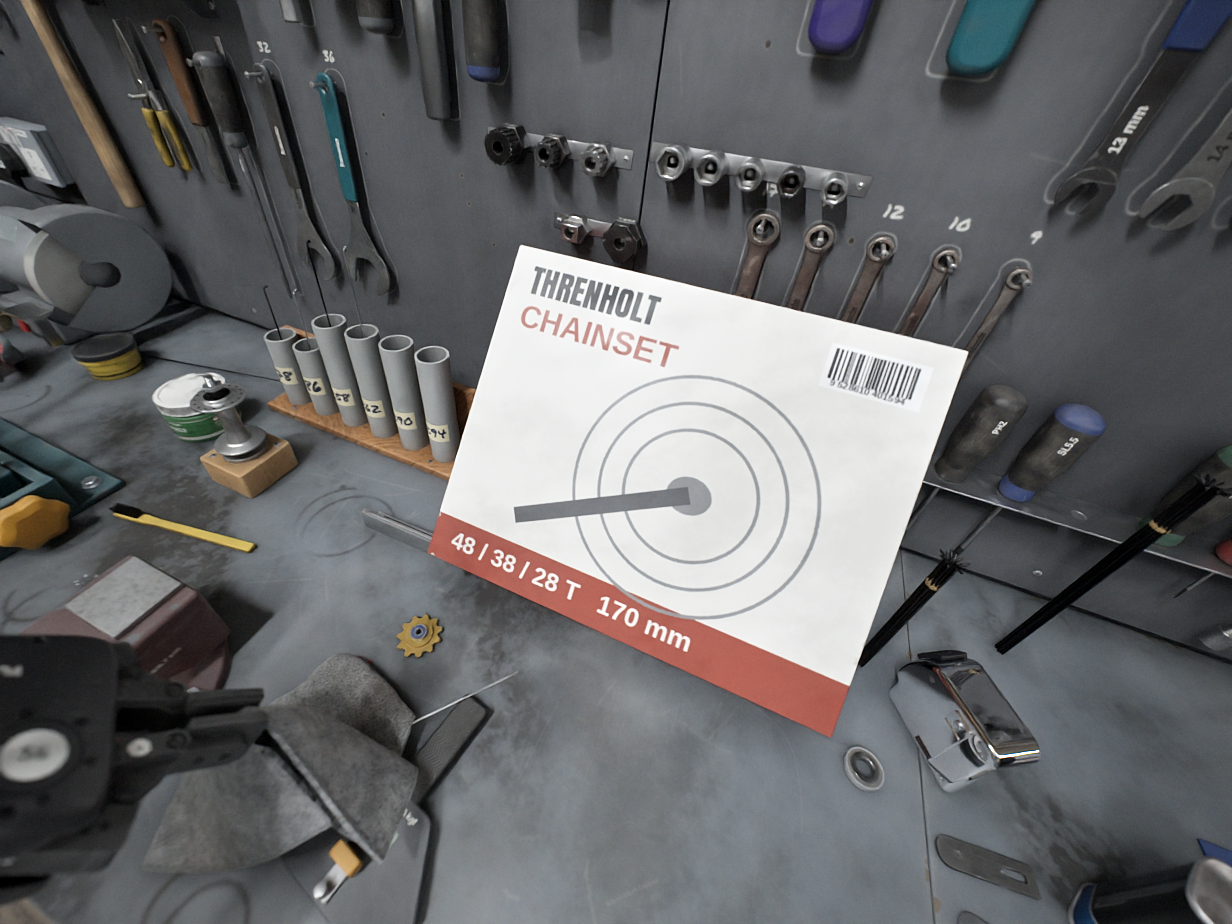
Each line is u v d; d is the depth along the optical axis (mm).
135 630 381
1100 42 308
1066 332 400
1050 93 329
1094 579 423
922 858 376
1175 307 365
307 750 305
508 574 476
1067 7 306
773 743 430
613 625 446
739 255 470
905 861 374
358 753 342
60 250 708
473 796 386
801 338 411
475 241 582
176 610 397
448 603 509
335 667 427
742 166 400
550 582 464
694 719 440
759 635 412
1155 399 402
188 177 722
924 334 444
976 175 368
